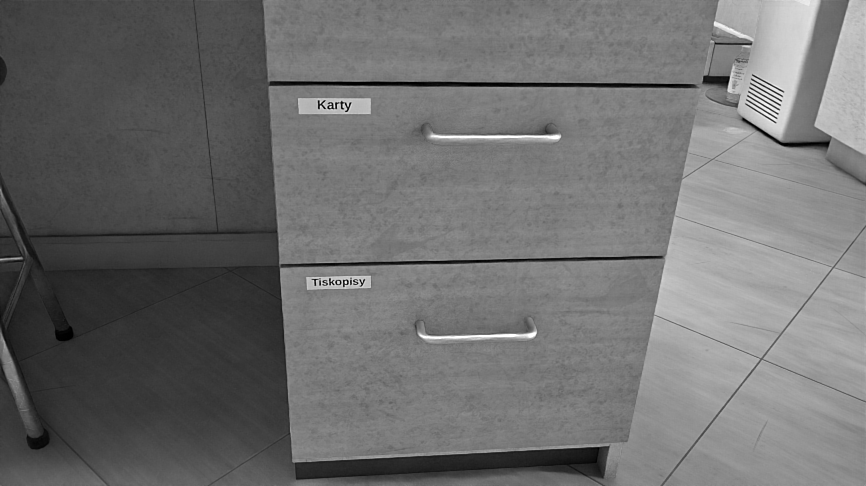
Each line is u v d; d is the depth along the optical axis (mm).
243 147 1409
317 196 767
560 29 715
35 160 1376
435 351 874
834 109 2067
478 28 706
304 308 827
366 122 737
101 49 1298
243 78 1349
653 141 781
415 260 815
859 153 2064
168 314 1350
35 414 1026
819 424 1146
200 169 1419
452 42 710
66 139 1364
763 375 1252
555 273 843
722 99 2705
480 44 714
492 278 837
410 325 854
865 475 1052
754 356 1300
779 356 1303
